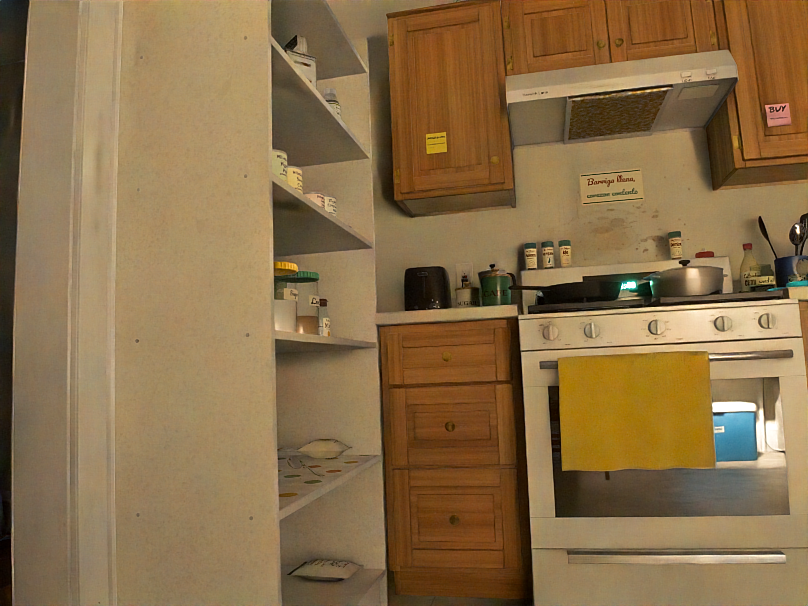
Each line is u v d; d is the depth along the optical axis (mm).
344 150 1922
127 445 1229
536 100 2096
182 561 1178
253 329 1192
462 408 1900
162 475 1205
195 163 1256
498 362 1880
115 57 1321
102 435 1220
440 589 1939
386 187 2649
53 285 1188
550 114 2220
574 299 1805
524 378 1746
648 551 1638
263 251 1203
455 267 2549
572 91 2064
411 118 2334
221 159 1244
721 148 2200
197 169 1254
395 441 1927
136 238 1271
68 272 1182
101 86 1277
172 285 1241
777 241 2284
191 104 1273
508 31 2295
